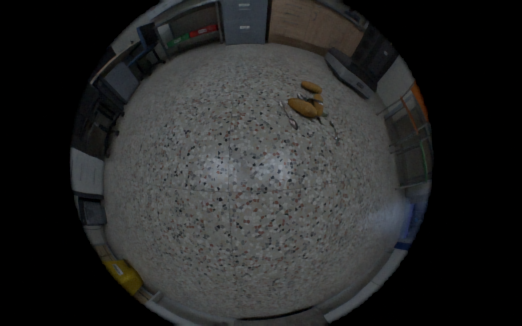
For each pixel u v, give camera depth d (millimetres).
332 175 331
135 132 388
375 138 397
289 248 262
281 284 203
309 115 364
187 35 473
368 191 303
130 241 188
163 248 233
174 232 266
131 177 312
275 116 392
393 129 500
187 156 346
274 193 317
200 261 237
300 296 152
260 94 427
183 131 375
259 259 251
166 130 379
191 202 304
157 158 343
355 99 494
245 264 244
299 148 357
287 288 190
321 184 322
